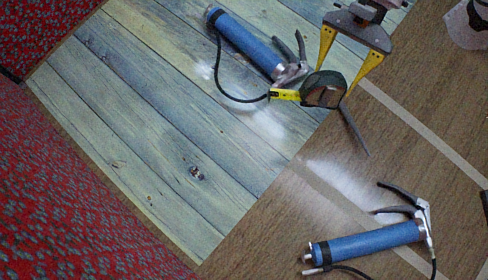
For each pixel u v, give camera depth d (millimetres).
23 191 403
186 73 947
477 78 931
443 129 884
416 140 877
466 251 781
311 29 983
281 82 884
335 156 870
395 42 970
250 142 883
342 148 876
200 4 1020
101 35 998
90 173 826
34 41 915
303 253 756
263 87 929
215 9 944
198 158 873
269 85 930
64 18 958
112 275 417
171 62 960
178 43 978
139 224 790
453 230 800
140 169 868
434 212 817
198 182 855
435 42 970
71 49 987
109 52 978
